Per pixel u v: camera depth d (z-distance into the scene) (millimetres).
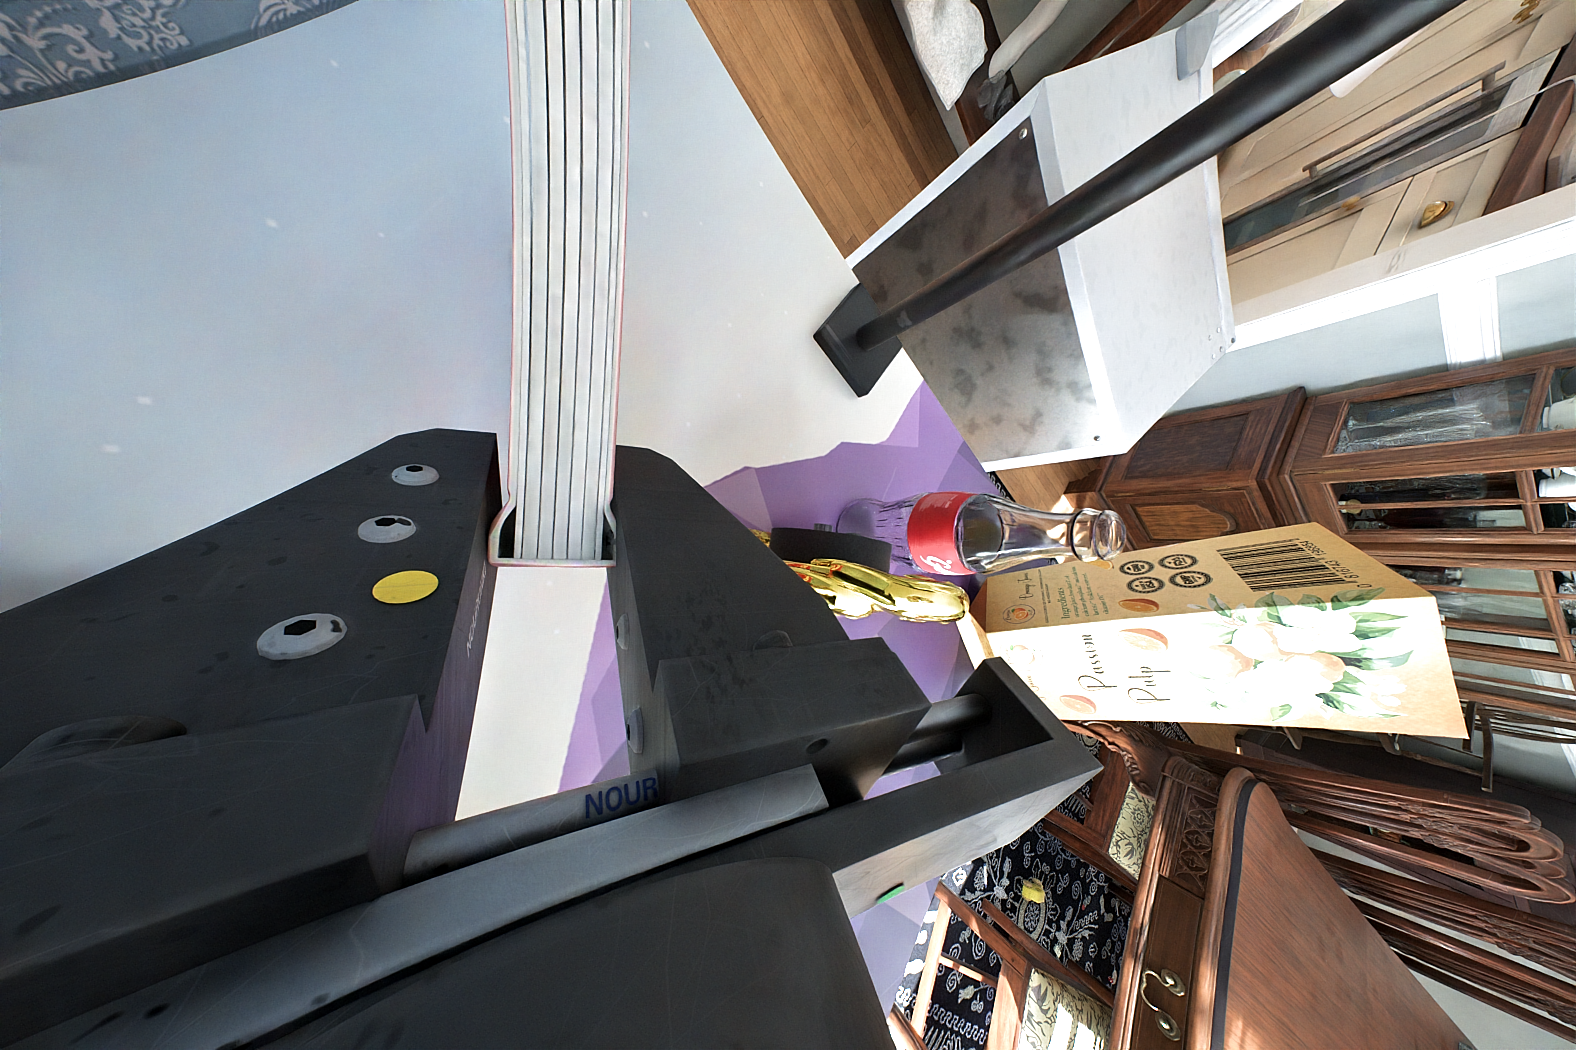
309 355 198
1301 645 273
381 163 210
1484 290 1437
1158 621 296
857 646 64
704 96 284
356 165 206
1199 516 1879
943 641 402
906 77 1606
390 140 212
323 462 199
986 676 78
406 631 54
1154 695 319
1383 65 2365
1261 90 161
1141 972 1103
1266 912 1129
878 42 1539
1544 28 1932
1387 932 1944
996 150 609
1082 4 1378
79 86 177
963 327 758
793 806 50
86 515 175
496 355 229
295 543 61
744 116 298
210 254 187
